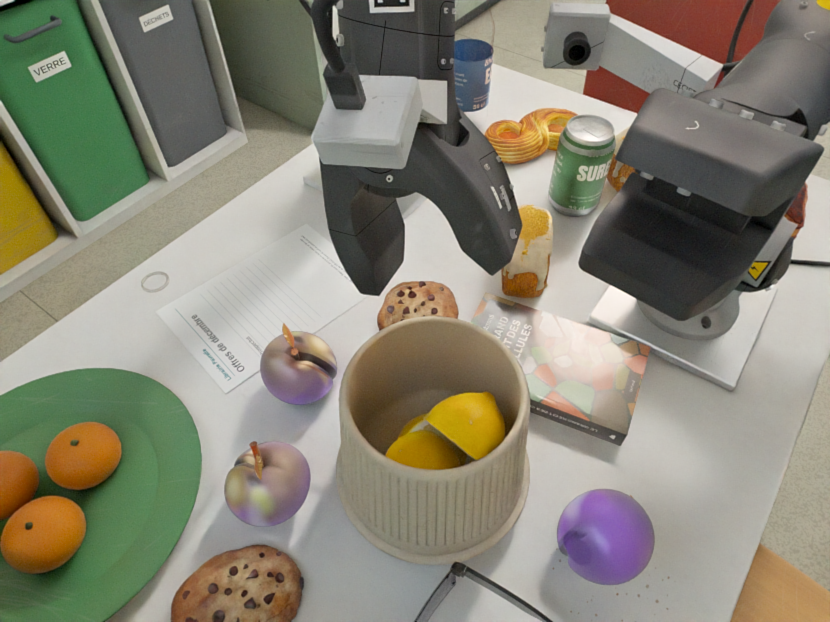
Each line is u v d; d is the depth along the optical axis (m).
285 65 2.012
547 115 0.846
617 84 1.211
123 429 0.558
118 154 1.769
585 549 0.442
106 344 0.631
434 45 0.310
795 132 0.293
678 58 0.333
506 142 0.804
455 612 0.463
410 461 0.431
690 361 0.596
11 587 0.470
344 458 0.448
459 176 0.318
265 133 2.148
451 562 0.462
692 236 0.320
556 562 0.486
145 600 0.470
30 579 0.474
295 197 0.781
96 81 1.611
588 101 0.922
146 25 1.649
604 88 1.231
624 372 0.575
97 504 0.512
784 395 0.584
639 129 0.257
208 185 1.962
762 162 0.242
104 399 0.574
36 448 0.546
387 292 0.674
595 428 0.546
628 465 0.539
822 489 1.285
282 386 0.538
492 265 0.349
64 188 1.688
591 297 0.667
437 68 0.317
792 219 0.688
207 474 0.537
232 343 0.628
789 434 0.557
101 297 0.673
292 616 0.454
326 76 0.216
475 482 0.392
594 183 0.703
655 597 0.468
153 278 0.691
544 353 0.590
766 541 1.216
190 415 0.550
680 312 0.283
